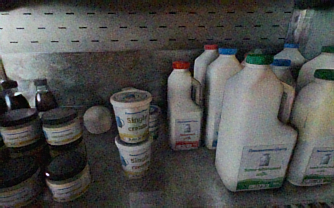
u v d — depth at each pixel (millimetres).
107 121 550
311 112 316
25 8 634
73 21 660
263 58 278
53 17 650
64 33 673
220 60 418
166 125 614
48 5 635
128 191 361
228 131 331
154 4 656
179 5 663
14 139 380
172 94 422
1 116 390
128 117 328
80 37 681
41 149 422
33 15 644
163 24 684
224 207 313
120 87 765
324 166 345
